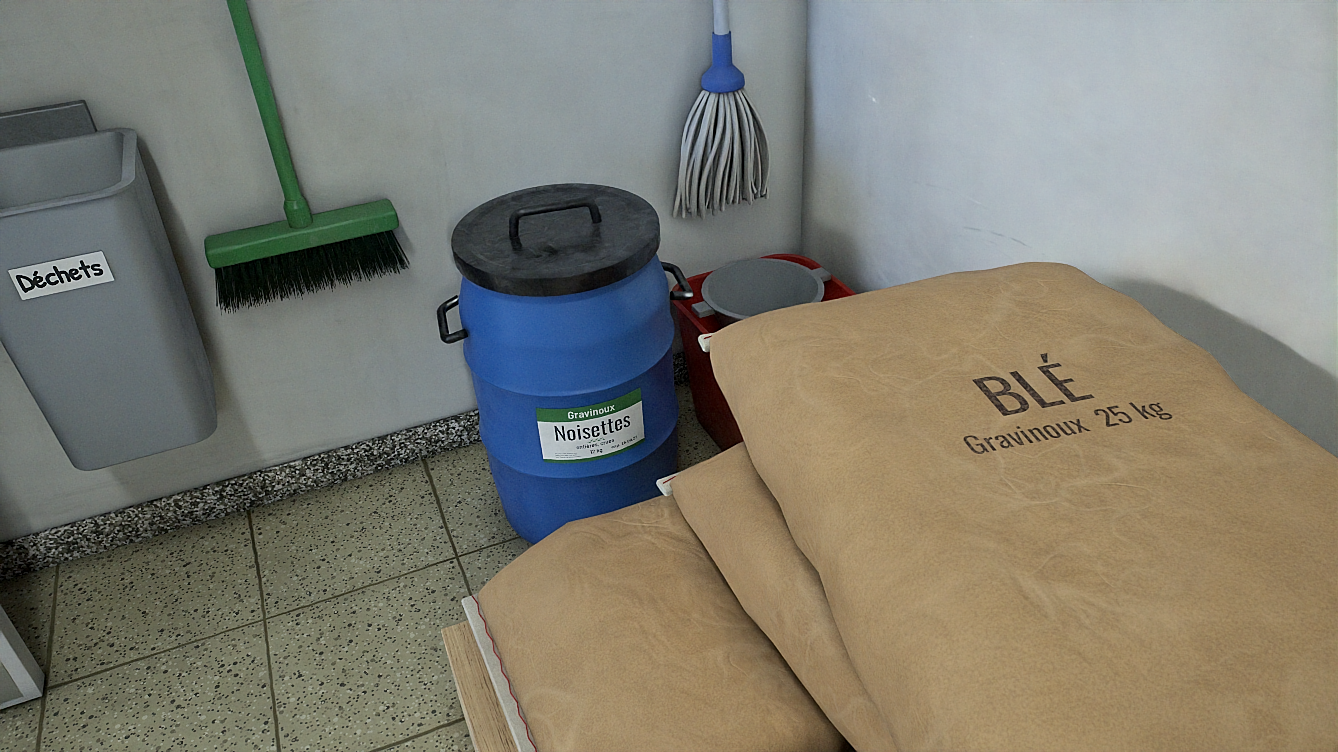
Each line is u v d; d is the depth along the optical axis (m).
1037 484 0.746
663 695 1.013
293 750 1.339
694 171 1.669
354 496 1.749
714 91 1.601
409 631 1.495
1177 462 0.758
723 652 1.047
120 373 1.299
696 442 1.821
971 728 0.618
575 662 1.080
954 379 0.858
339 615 1.528
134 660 1.478
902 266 1.605
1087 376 0.852
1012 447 0.782
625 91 1.616
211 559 1.641
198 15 1.327
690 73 1.645
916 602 0.686
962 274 1.054
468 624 1.311
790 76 1.720
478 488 1.749
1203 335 1.087
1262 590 0.656
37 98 1.305
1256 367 1.036
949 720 0.630
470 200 1.609
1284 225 0.964
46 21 1.266
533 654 1.120
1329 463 0.751
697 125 1.644
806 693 1.005
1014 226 1.327
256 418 1.661
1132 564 0.678
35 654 1.498
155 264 1.255
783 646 0.956
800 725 0.988
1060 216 1.242
